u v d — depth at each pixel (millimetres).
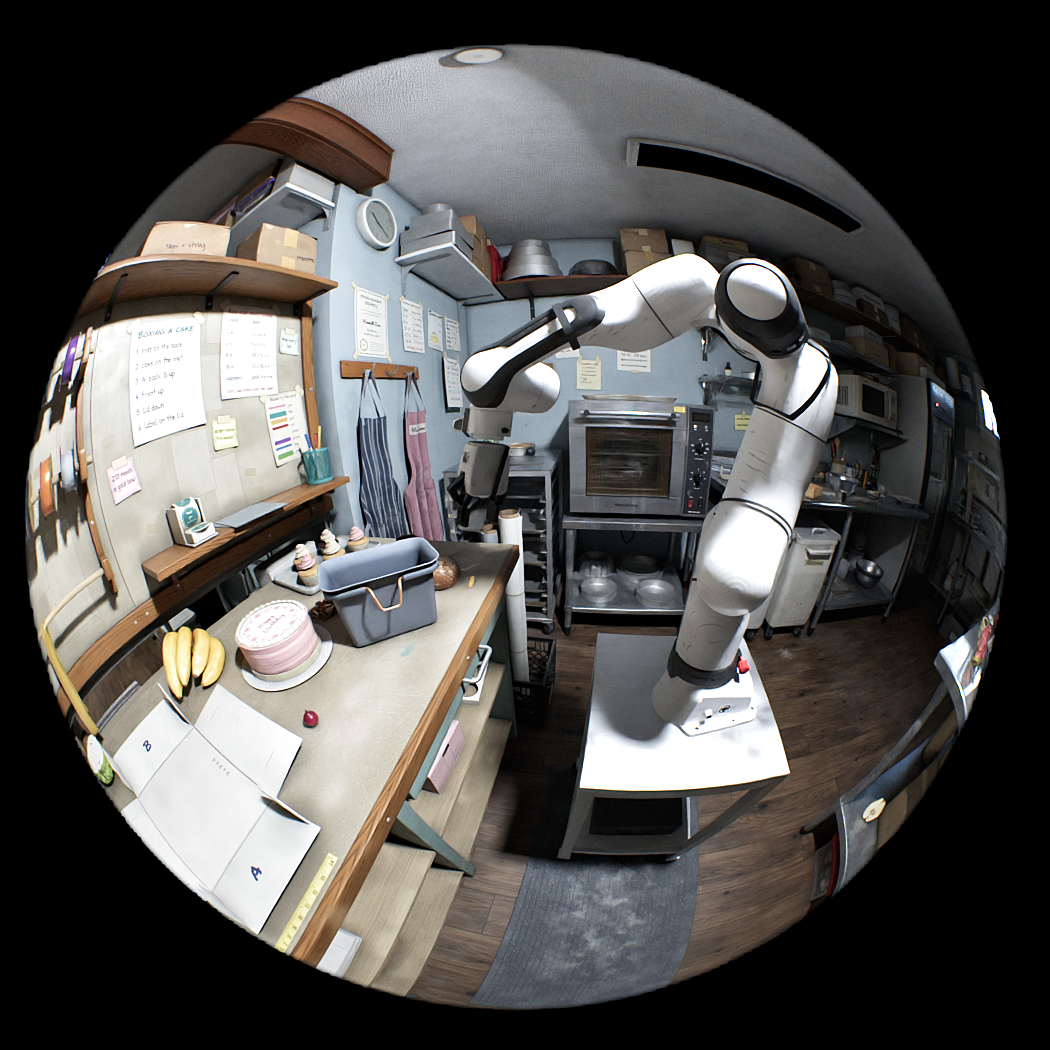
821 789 572
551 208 1159
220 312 454
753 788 331
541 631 1891
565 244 1558
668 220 1122
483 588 708
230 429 590
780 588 1409
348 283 822
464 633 566
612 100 277
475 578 749
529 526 1733
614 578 2001
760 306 213
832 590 1446
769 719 424
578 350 1838
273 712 358
